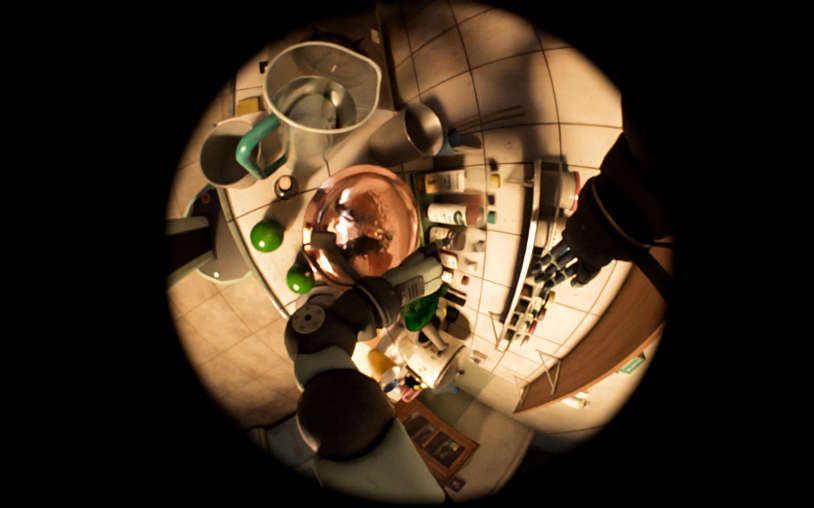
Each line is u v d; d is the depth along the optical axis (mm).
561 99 136
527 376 524
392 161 297
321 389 53
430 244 209
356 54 66
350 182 201
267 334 680
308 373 64
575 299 288
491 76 199
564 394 207
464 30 133
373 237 251
